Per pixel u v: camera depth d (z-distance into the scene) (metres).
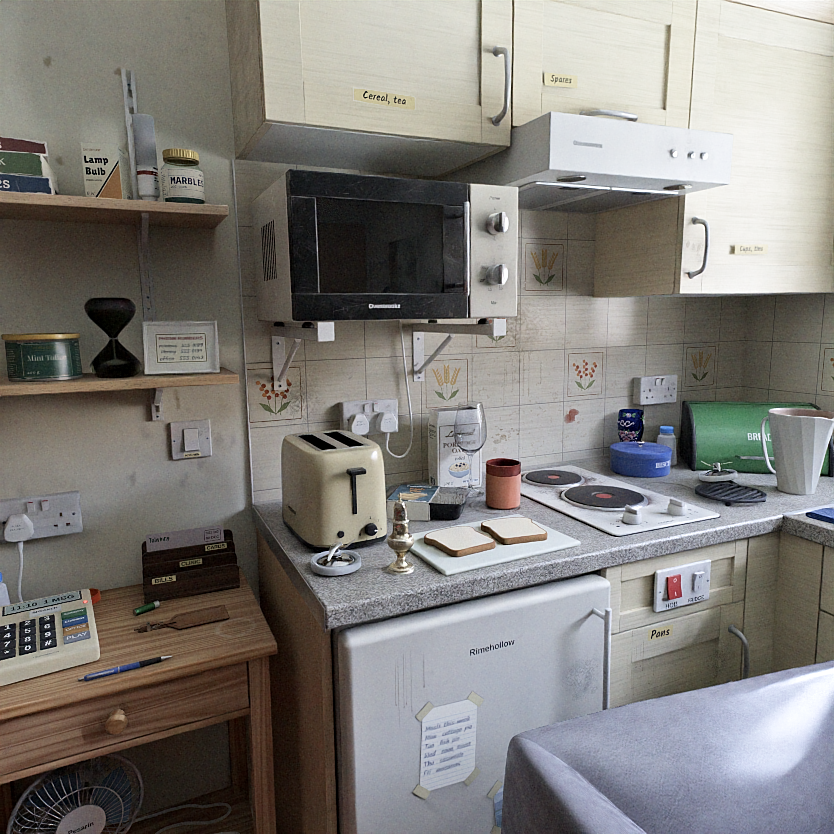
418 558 1.175
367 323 1.582
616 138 1.281
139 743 1.104
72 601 1.223
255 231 1.380
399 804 1.070
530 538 1.223
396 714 1.044
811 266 1.753
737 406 1.855
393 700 1.038
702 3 1.480
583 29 1.371
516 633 1.124
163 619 1.260
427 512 1.378
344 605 0.997
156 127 1.343
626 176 1.309
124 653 1.138
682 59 1.479
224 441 1.485
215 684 1.142
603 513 1.402
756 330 2.092
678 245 1.567
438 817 1.107
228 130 1.400
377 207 1.164
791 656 1.427
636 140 1.302
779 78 1.619
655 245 1.631
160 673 1.082
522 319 1.767
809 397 1.951
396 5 1.200
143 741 1.106
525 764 0.877
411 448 1.679
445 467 1.607
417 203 1.189
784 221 1.698
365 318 1.175
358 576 1.099
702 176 1.386
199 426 1.449
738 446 1.756
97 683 1.048
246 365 1.474
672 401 1.995
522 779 0.879
